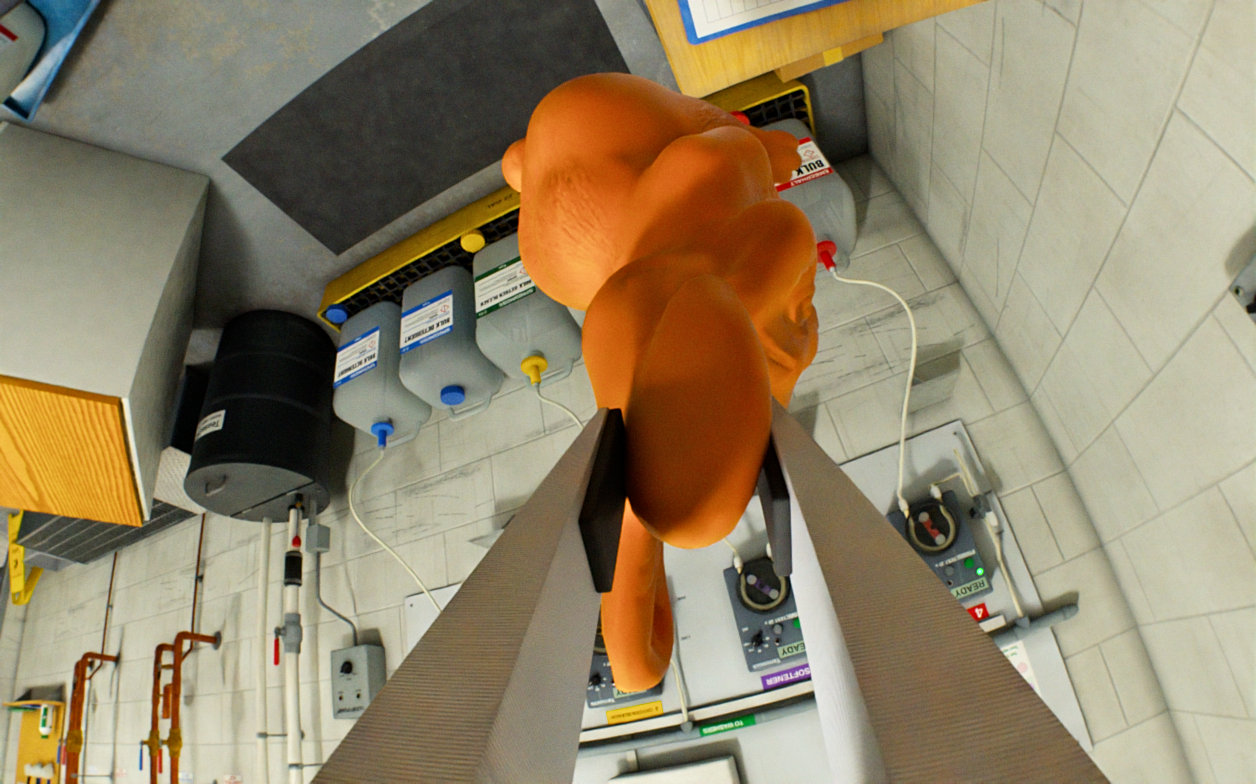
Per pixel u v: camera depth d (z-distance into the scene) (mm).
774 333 120
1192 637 753
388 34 1179
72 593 2541
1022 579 1100
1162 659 864
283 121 1283
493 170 1606
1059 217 880
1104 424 945
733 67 551
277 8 1044
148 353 1090
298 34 1113
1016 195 1001
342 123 1339
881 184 1720
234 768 1612
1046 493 1165
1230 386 571
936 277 1513
